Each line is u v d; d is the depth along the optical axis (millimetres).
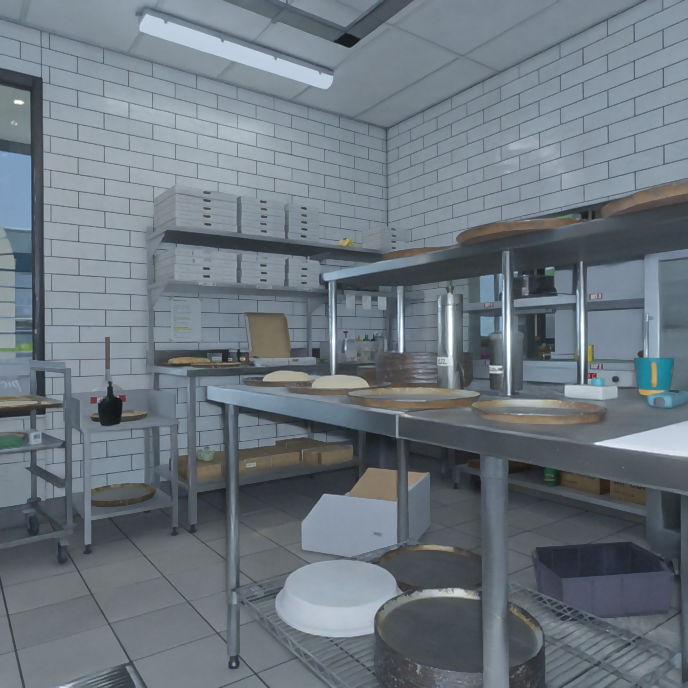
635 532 2971
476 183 3989
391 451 3864
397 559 1956
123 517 3303
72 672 1738
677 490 629
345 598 1528
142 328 3585
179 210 3268
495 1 3021
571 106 3376
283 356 3791
